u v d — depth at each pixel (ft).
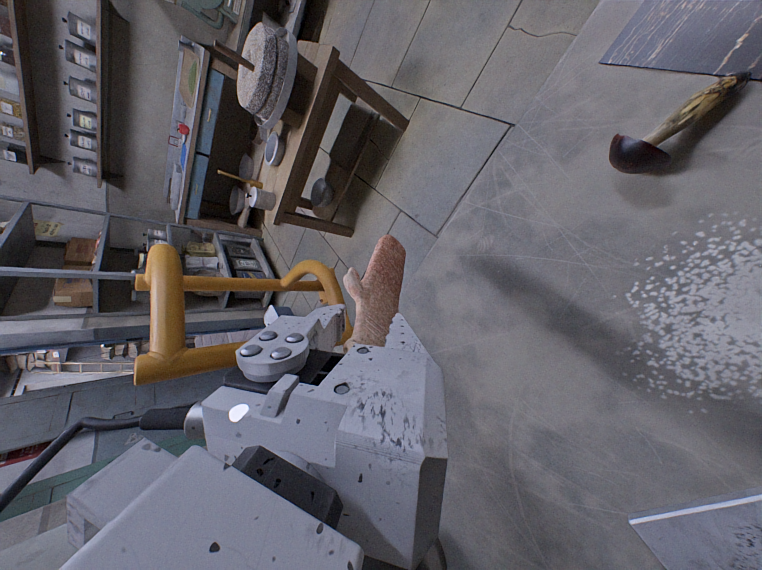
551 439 0.628
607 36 0.589
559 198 0.640
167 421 0.241
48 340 4.933
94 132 6.861
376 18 5.381
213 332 7.198
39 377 15.477
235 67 7.566
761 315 0.427
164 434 7.761
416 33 4.563
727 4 0.466
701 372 0.469
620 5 0.575
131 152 7.504
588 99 0.608
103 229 5.964
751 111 0.445
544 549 0.627
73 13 5.592
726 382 0.450
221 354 2.471
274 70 3.160
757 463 0.424
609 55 0.582
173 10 6.296
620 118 0.566
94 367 17.228
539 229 0.668
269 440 0.190
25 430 6.262
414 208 4.404
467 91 3.789
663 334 0.505
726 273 0.454
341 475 0.175
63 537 2.207
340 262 5.885
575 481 0.591
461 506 0.783
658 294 0.513
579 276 0.604
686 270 0.488
